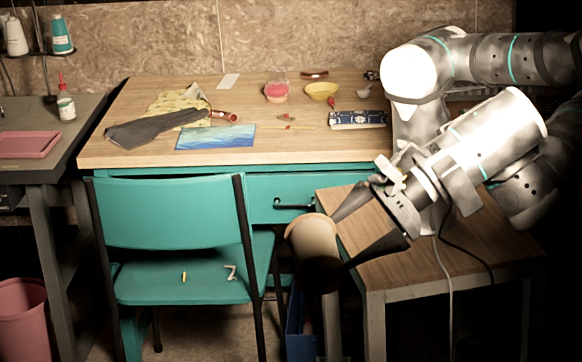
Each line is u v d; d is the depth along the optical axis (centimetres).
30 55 301.3
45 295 306.4
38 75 326.7
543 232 335.3
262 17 311.2
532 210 158.0
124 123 279.9
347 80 300.3
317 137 263.2
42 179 263.3
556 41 189.9
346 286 320.7
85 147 268.2
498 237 215.6
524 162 157.8
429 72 201.7
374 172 258.9
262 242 280.4
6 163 267.3
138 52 320.0
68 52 297.4
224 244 246.3
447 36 209.5
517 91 149.9
